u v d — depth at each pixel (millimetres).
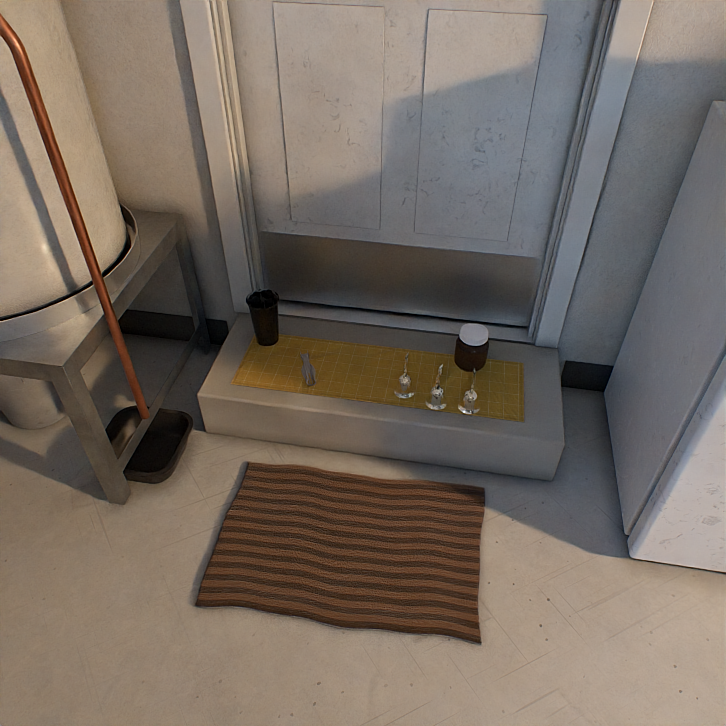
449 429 1503
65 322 1299
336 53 1359
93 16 1348
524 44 1282
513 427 1501
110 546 1430
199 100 1417
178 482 1563
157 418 1660
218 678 1218
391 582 1360
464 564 1390
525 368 1655
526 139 1414
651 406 1337
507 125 1398
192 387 1812
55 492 1540
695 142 1305
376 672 1227
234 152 1507
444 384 1608
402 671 1228
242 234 1649
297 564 1391
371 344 1725
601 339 1685
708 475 1146
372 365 1660
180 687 1205
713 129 1179
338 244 1689
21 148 1101
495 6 1248
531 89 1338
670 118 1282
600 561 1405
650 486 1290
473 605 1317
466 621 1292
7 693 1196
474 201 1534
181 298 1853
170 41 1356
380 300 1792
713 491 1172
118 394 1791
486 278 1679
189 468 1596
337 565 1390
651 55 1212
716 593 1349
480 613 1316
